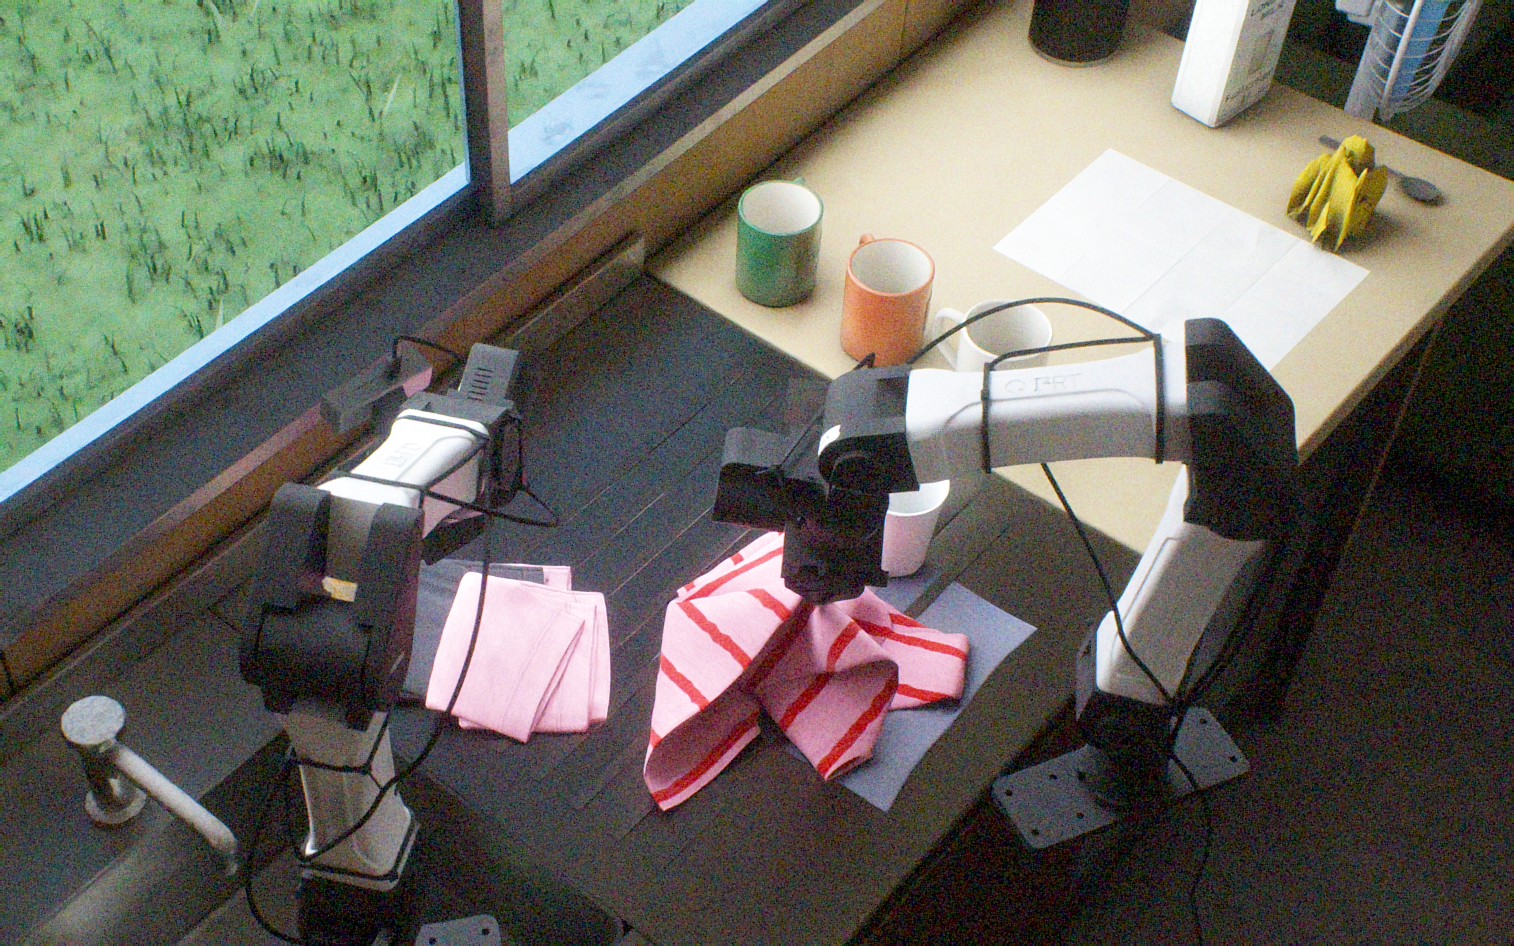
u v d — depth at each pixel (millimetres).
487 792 1696
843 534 1484
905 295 1952
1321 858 2733
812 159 2231
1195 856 2732
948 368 2025
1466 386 2888
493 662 1745
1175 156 2236
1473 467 2956
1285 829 2761
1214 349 1381
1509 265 2732
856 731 1715
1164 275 2113
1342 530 2595
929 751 1727
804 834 1673
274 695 1305
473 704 1729
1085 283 2105
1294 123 2271
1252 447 1353
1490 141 2730
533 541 1872
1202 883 2706
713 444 1953
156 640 1785
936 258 2129
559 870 1650
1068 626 1816
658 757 1710
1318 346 2047
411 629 1317
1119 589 1844
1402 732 2866
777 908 1628
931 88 2312
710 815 1682
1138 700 1574
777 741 1730
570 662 1764
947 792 1701
